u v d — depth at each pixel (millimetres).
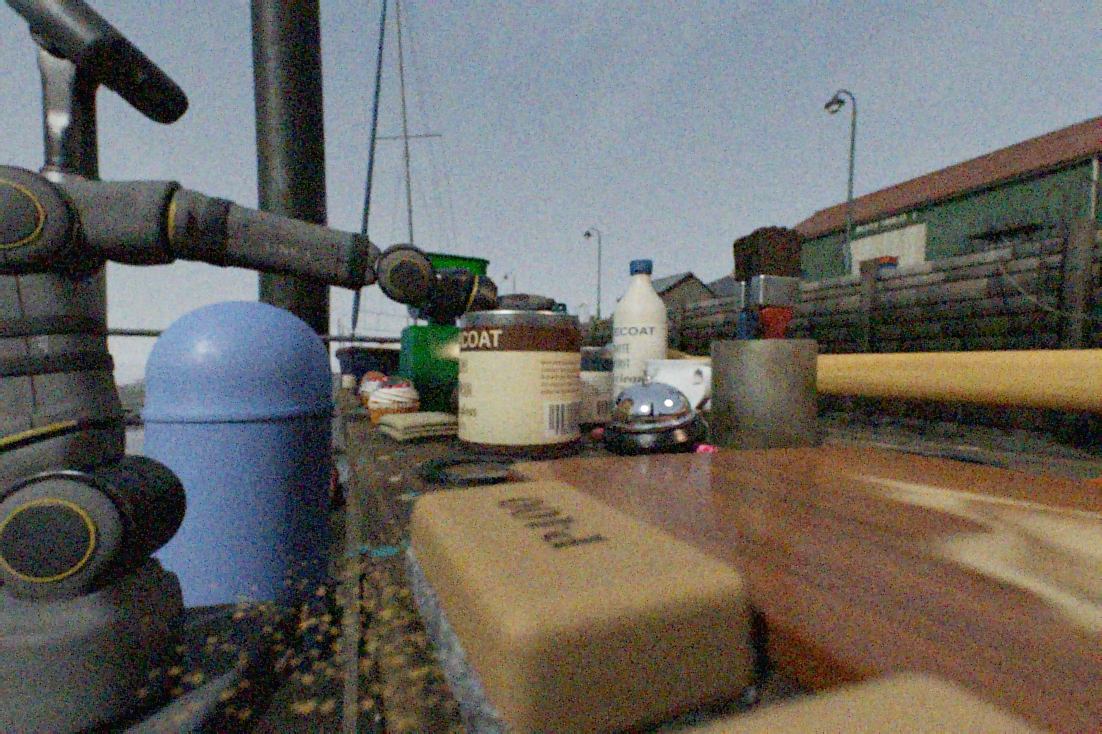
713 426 524
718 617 114
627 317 743
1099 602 153
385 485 333
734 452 386
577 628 100
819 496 261
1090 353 414
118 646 455
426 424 508
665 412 440
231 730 504
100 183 487
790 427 480
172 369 1382
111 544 451
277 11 3385
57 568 439
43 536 436
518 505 168
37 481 449
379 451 462
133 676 464
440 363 776
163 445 1390
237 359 1400
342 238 549
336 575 2194
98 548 447
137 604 479
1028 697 108
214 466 1383
